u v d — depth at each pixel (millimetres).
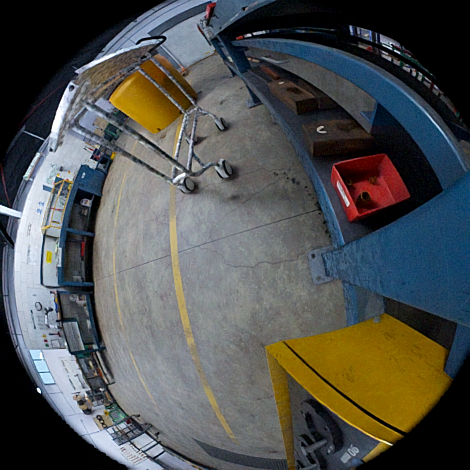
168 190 1073
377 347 129
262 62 552
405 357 65
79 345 1002
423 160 171
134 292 1095
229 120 969
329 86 163
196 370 745
